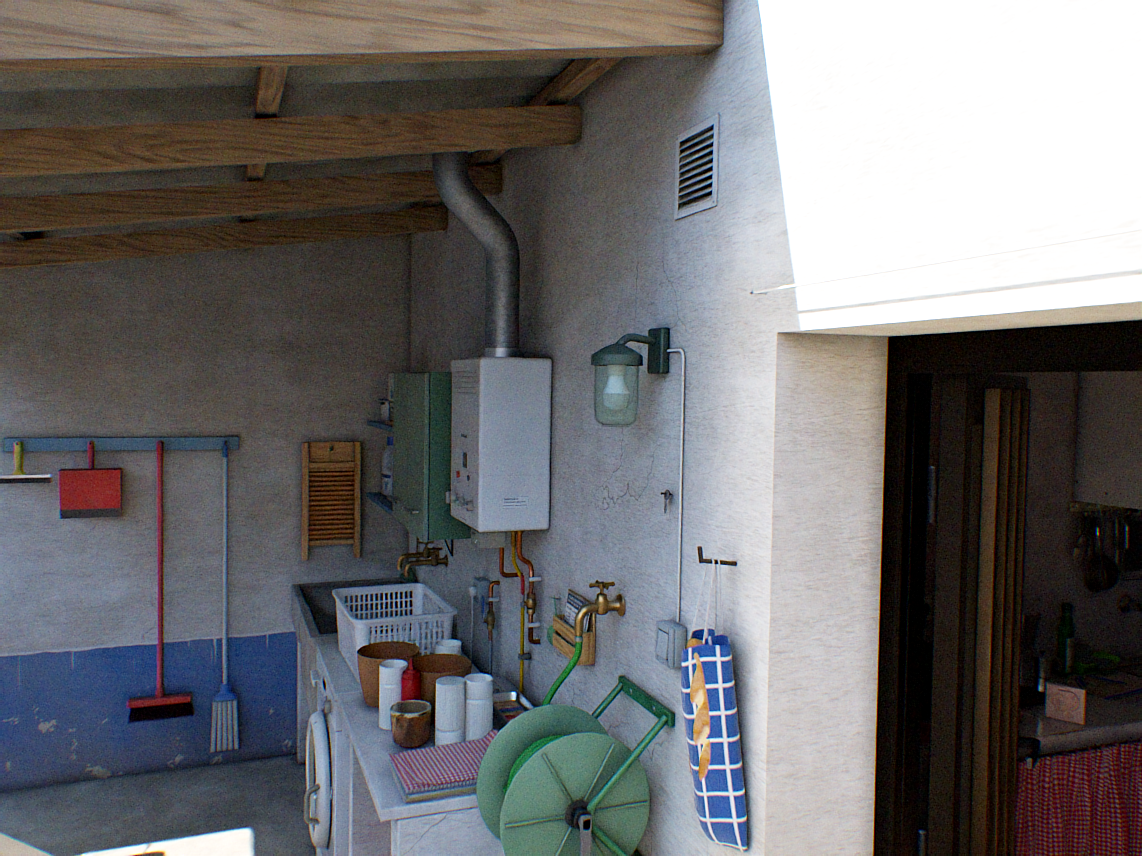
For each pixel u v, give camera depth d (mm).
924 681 2815
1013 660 2163
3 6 1349
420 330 4430
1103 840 2753
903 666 1669
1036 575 3323
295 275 4460
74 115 2269
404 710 2559
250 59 1489
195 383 4325
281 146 2191
